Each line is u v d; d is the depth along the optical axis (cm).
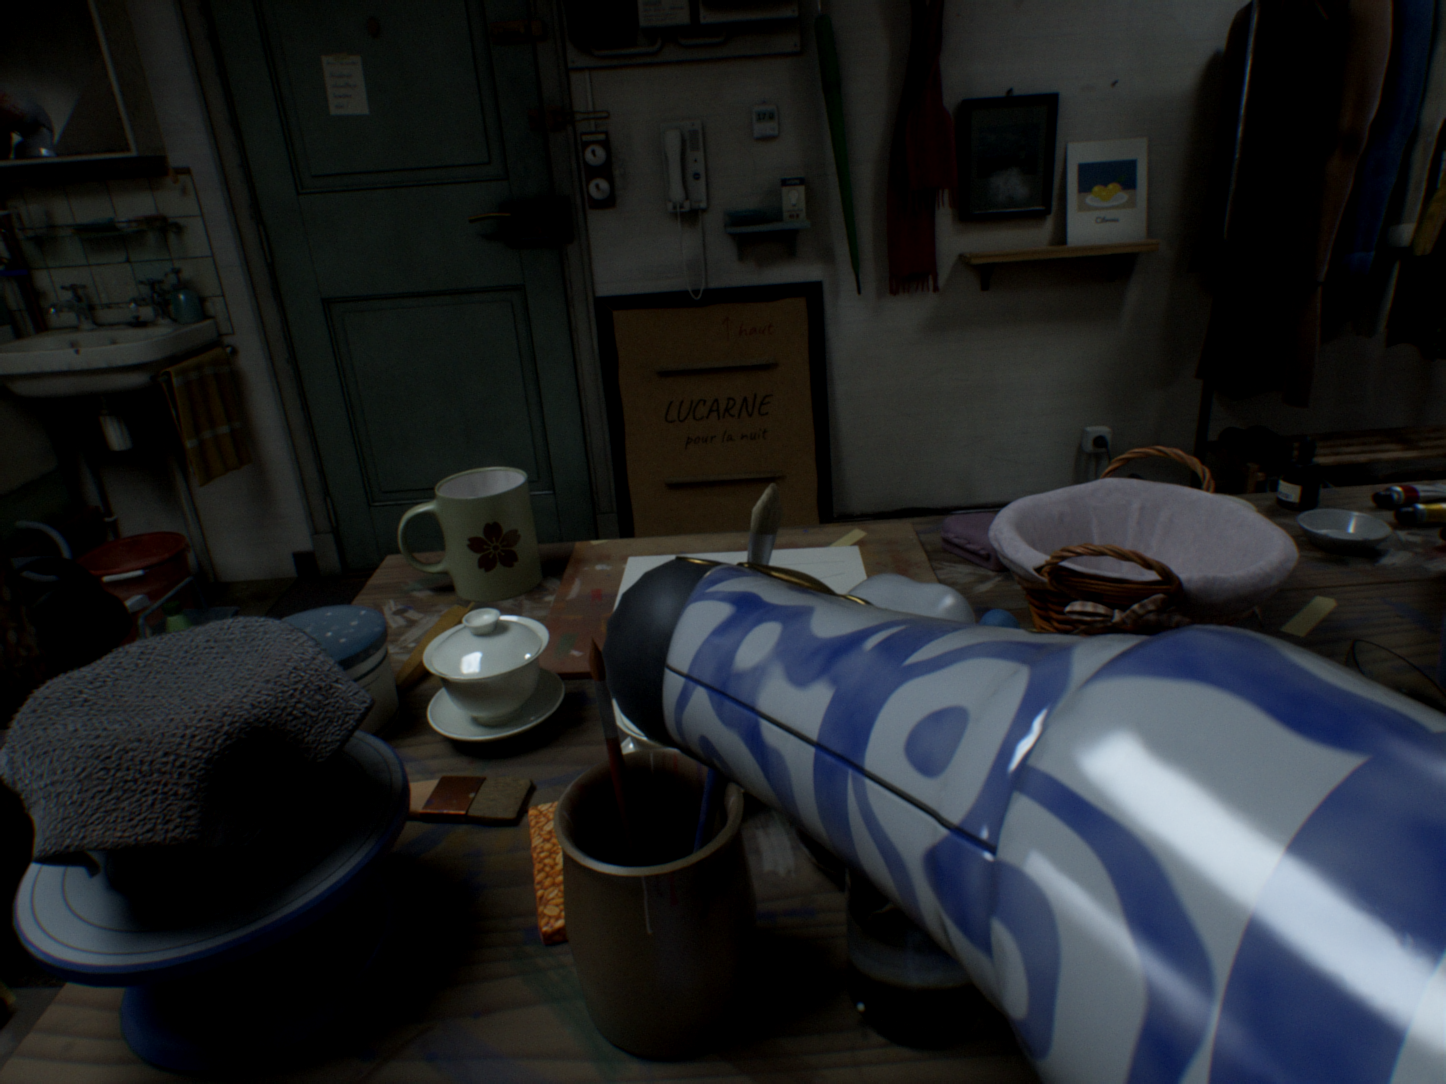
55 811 41.7
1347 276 234.3
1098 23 238.8
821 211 254.7
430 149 247.1
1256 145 227.9
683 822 53.4
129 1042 50.9
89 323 256.0
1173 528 88.0
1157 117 247.6
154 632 236.1
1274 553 74.3
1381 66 199.8
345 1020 51.9
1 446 244.7
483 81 241.9
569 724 77.3
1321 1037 9.7
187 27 233.6
